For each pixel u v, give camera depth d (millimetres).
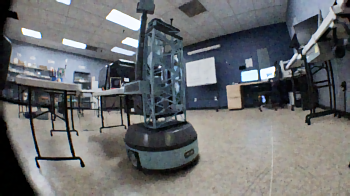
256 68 4161
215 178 609
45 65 2445
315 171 405
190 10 3189
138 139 672
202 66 4561
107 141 1093
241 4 3039
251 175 586
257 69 4142
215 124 2158
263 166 657
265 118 2097
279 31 3901
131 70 1803
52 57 2837
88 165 498
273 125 1571
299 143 829
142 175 597
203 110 4566
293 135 1043
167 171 656
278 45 3886
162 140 693
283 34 3829
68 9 1669
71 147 429
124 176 535
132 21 3201
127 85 856
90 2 1897
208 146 1166
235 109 3771
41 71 2211
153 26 862
